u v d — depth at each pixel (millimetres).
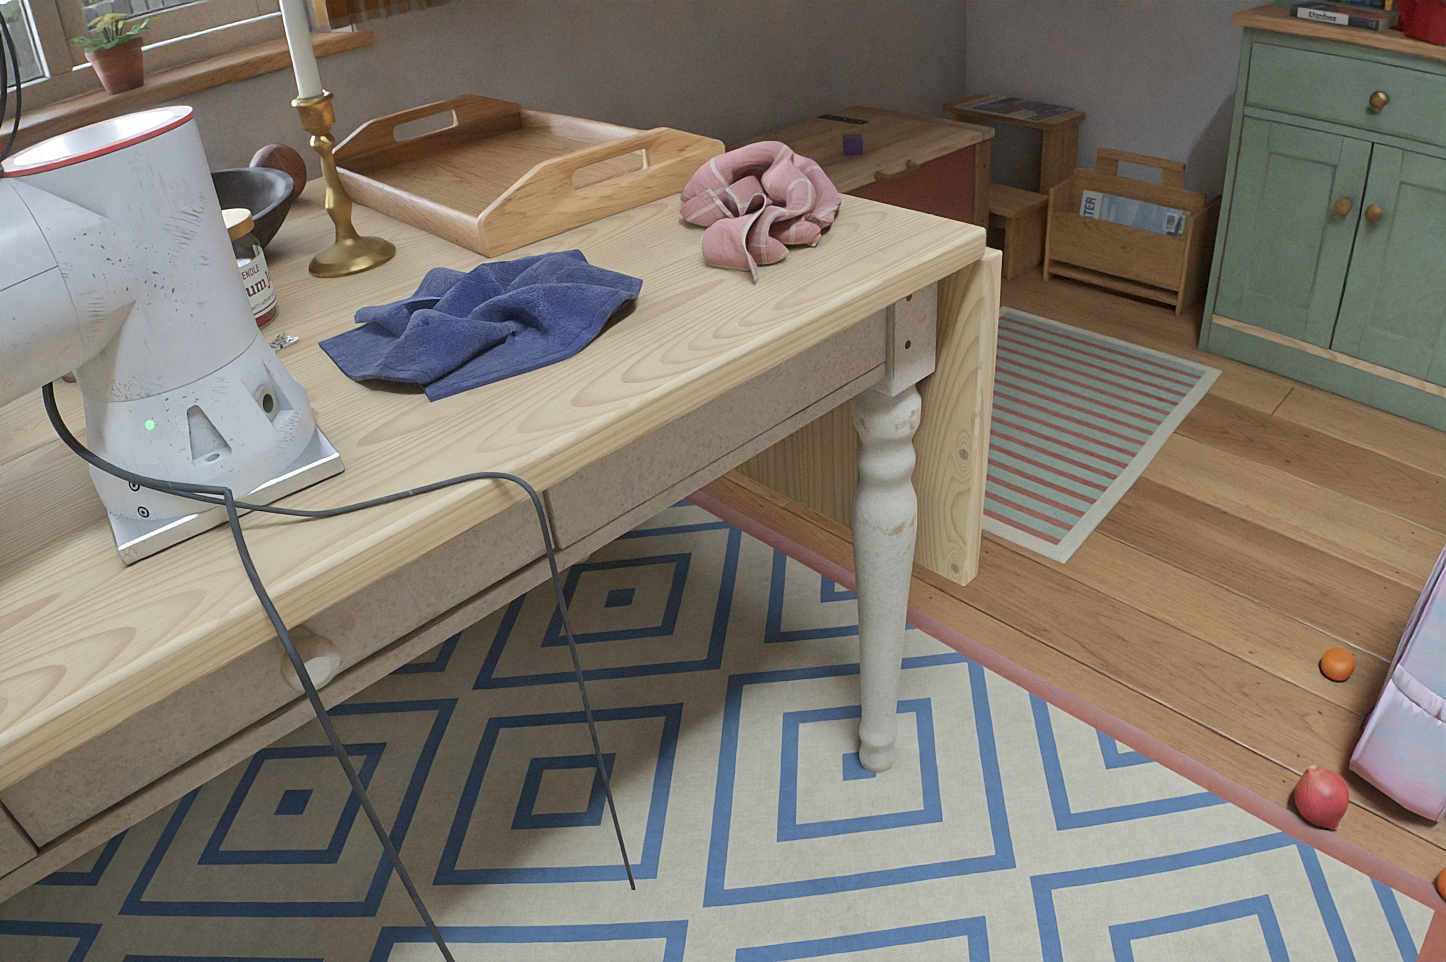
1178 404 2000
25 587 503
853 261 803
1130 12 2368
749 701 1401
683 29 2057
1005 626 1493
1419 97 1594
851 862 1154
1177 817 1150
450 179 1111
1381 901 995
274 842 1224
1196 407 1994
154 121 479
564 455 600
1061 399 2054
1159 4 2298
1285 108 1810
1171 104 2404
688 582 1641
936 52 2706
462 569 641
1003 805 1202
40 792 472
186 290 493
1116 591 1534
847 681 1418
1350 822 1104
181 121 473
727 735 1349
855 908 1098
